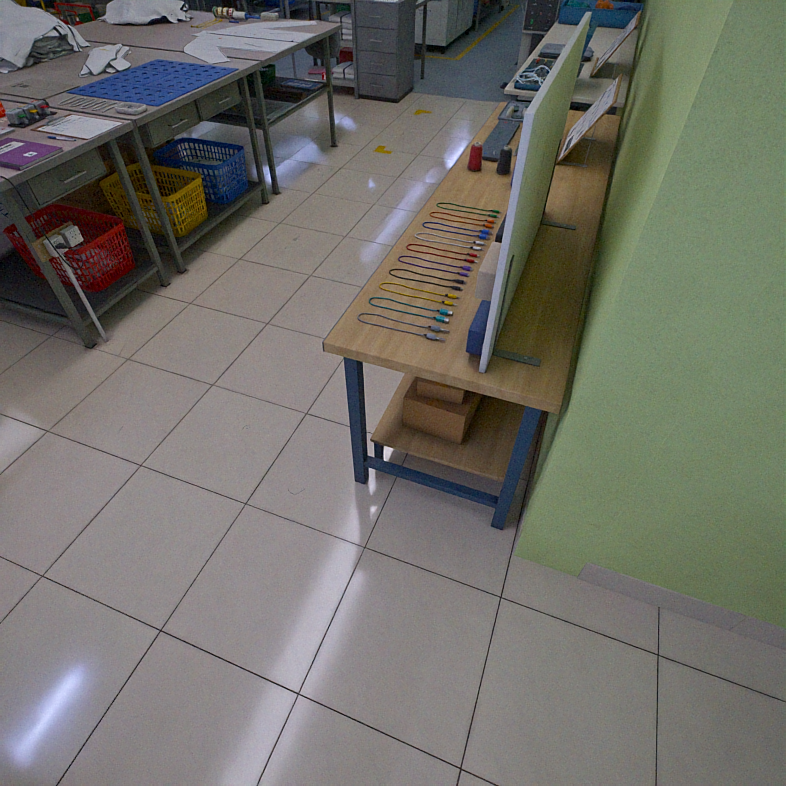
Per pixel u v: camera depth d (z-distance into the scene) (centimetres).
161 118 257.4
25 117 226.3
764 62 67.2
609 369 109.7
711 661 154.7
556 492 145.5
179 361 247.7
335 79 533.9
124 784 133.3
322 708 145.5
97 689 148.6
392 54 490.8
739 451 112.0
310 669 152.6
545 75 308.7
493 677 151.3
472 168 224.2
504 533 184.2
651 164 100.4
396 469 185.5
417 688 149.2
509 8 888.3
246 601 166.7
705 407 107.3
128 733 141.1
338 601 166.8
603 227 191.6
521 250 140.6
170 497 194.2
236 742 139.8
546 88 98.4
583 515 148.3
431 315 152.2
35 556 177.2
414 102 525.9
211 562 176.0
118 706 145.7
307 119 488.6
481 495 178.0
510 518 188.5
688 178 79.5
